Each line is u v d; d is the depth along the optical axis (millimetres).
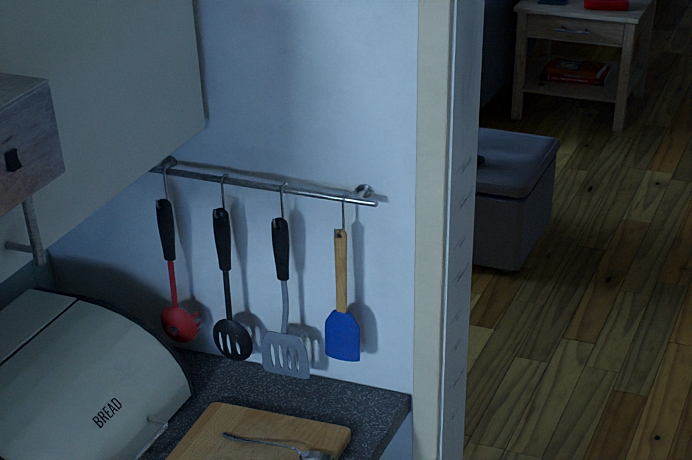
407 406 1933
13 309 1871
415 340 1854
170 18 1583
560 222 4149
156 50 1569
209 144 1797
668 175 4453
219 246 1818
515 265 3783
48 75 1365
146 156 1604
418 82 1595
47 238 1434
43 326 1830
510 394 3295
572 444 3104
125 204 1927
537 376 3366
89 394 1750
